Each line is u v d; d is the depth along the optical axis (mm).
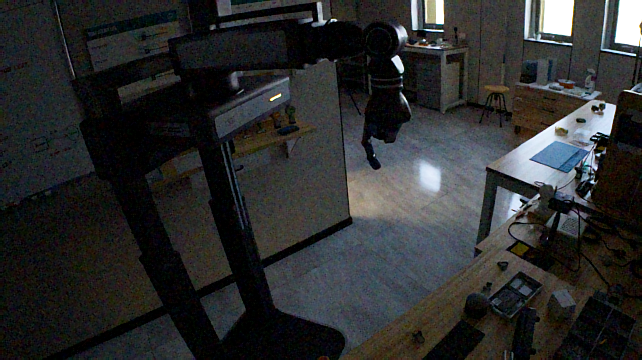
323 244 2394
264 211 2086
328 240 2429
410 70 5621
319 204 2333
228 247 1336
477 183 2924
